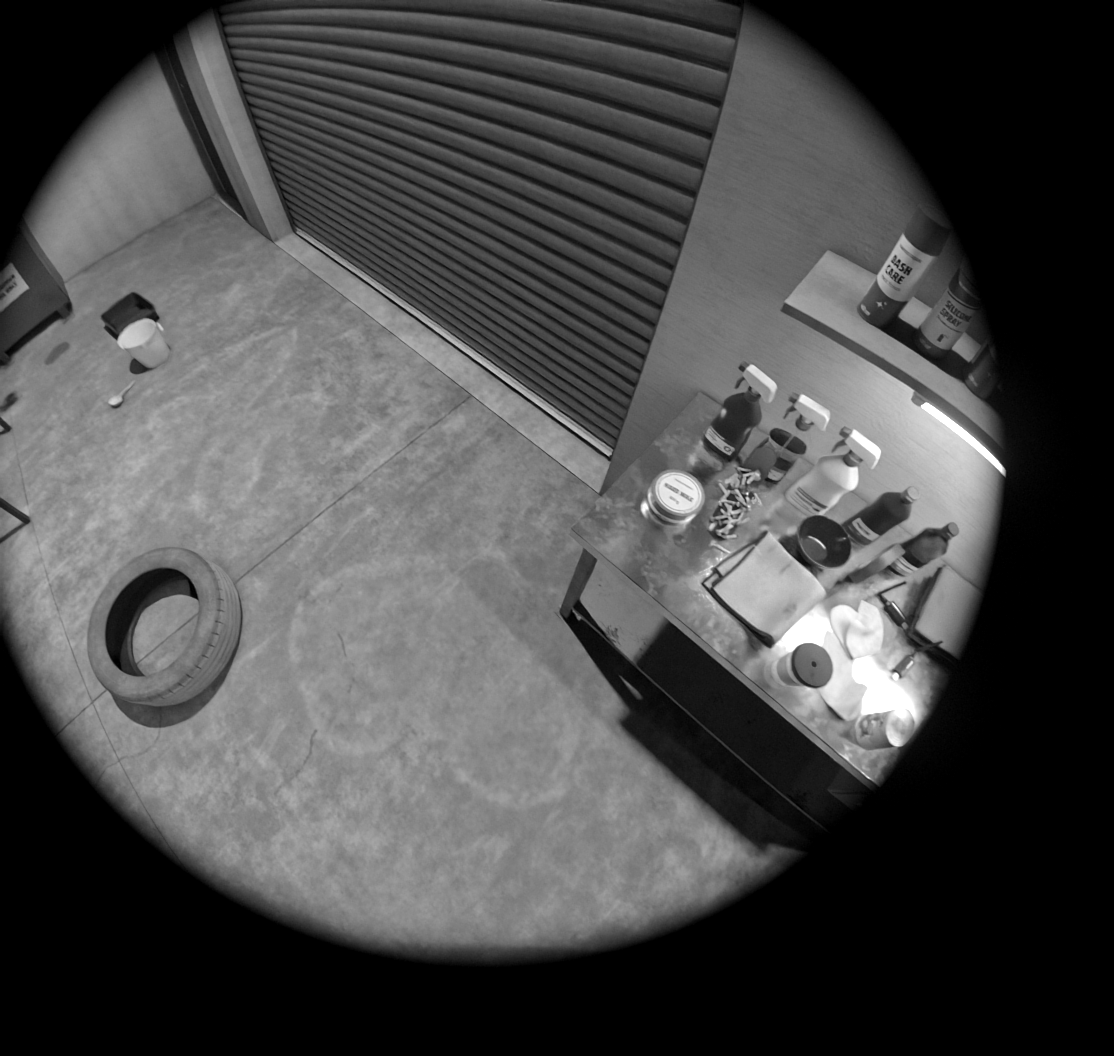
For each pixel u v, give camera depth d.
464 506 2.038
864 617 0.862
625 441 1.633
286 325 2.783
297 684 1.661
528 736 1.534
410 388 2.439
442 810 1.417
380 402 2.397
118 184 3.240
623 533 1.012
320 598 1.843
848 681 0.802
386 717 1.589
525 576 1.850
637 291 1.410
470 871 1.310
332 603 1.830
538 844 1.346
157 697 1.473
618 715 1.552
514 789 1.443
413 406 2.370
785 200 0.763
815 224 0.749
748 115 0.712
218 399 2.479
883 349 0.620
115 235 3.466
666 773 1.436
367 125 1.857
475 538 1.952
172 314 2.945
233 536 2.014
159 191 3.524
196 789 1.451
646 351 1.542
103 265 3.426
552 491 2.055
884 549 0.895
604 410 1.942
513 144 1.382
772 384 0.898
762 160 0.747
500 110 1.324
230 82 2.435
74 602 1.857
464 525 1.987
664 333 1.192
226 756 1.520
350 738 1.553
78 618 1.815
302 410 2.397
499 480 2.101
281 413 2.394
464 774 1.477
